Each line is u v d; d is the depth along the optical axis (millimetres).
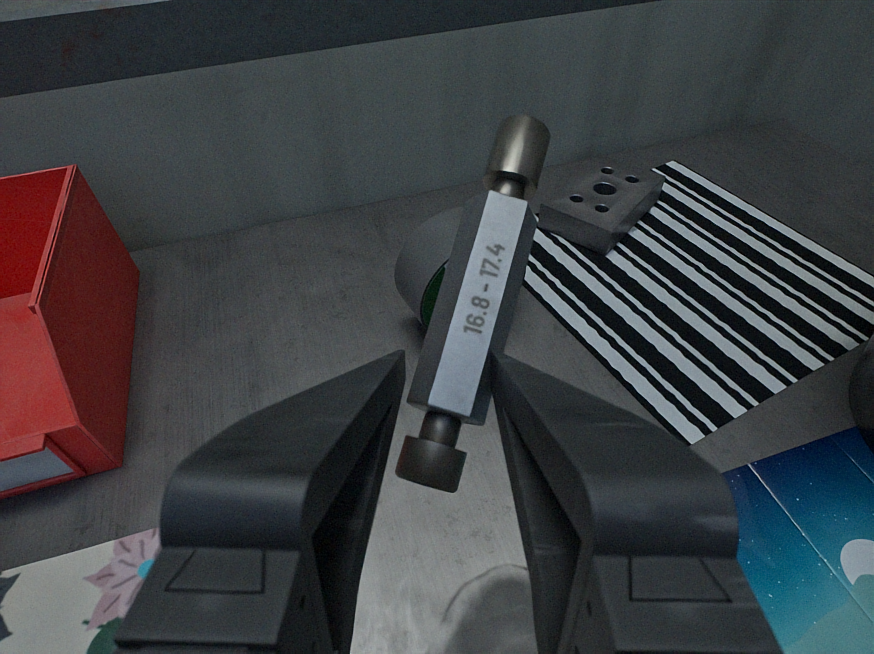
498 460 398
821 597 328
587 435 86
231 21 468
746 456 395
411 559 351
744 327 480
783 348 461
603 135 680
